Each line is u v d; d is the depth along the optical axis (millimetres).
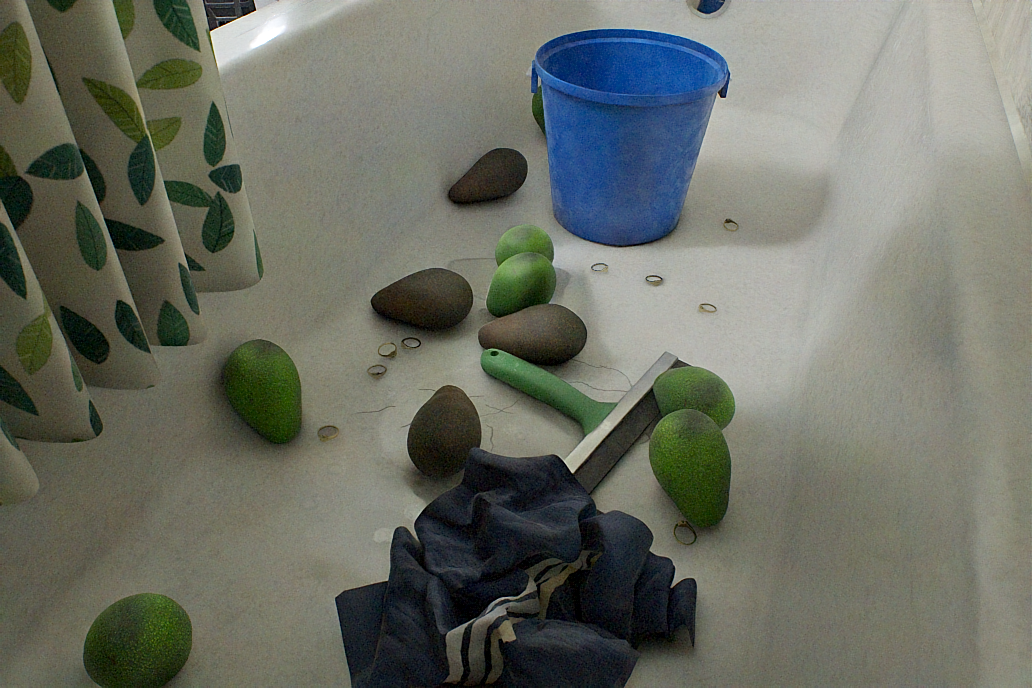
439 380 763
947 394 373
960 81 648
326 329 803
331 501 644
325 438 690
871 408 479
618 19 1270
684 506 609
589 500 551
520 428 713
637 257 941
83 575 564
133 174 445
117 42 399
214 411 678
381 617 552
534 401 741
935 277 460
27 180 395
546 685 446
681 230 992
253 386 653
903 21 958
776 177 1109
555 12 1259
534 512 536
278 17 761
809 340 746
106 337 468
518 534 514
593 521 532
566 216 967
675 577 590
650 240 961
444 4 972
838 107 1154
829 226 895
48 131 378
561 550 512
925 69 720
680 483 601
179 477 641
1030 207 477
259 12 775
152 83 469
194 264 564
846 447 496
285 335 757
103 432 574
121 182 447
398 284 809
